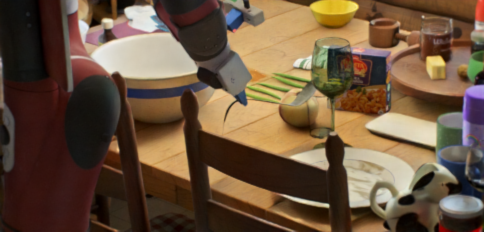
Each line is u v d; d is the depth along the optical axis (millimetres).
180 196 2746
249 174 2292
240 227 2371
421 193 2326
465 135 2493
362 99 2890
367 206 2484
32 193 2107
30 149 2093
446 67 3035
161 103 2798
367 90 2878
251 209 2514
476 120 2460
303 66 3151
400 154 2694
